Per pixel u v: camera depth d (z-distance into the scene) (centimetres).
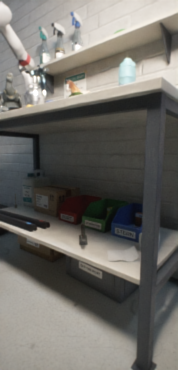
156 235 62.3
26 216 126.1
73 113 76.0
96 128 135.3
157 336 82.1
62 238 101.6
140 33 104.9
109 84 132.7
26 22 175.9
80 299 102.9
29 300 102.0
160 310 95.9
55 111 81.6
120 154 133.1
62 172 167.7
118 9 123.7
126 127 128.5
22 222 115.2
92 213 123.9
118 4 123.4
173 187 114.7
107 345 78.2
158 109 56.4
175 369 69.5
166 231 111.6
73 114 76.0
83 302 100.8
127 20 121.0
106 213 135.6
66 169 164.6
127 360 72.5
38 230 112.2
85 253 86.3
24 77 132.9
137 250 89.3
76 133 154.2
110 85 132.4
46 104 80.7
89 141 147.5
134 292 108.3
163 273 75.6
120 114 87.9
